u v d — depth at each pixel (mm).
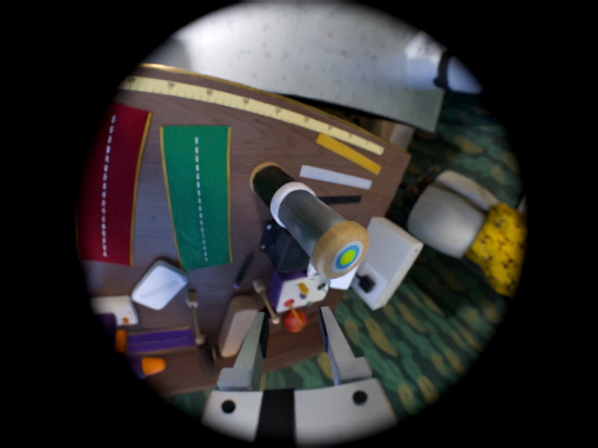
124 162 206
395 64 490
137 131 198
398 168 475
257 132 280
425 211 707
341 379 79
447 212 646
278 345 551
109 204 217
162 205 262
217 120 245
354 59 434
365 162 406
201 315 405
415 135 1288
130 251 262
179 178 255
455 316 941
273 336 575
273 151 307
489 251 518
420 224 728
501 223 496
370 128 1303
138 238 264
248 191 321
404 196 781
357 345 663
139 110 188
